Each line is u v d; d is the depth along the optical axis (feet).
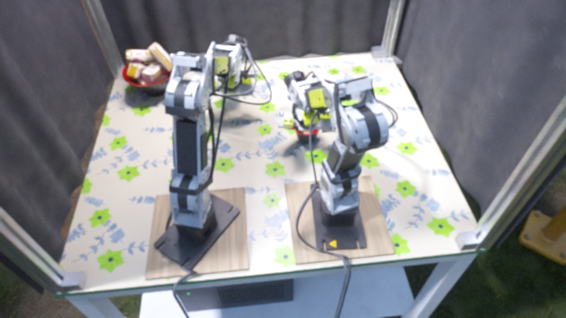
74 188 3.691
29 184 2.998
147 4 4.377
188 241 3.233
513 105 2.835
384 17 4.818
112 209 3.544
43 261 2.778
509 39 2.798
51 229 3.165
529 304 5.636
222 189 3.631
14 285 5.963
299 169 3.819
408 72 4.682
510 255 6.167
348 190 2.999
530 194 2.613
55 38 3.612
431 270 5.959
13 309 5.740
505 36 2.853
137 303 5.777
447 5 3.630
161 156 3.973
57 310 5.722
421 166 3.812
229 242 3.256
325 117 3.592
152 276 3.065
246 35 4.814
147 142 4.112
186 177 2.952
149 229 3.394
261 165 3.863
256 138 4.118
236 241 3.261
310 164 3.859
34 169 3.042
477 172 3.395
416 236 3.293
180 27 4.658
